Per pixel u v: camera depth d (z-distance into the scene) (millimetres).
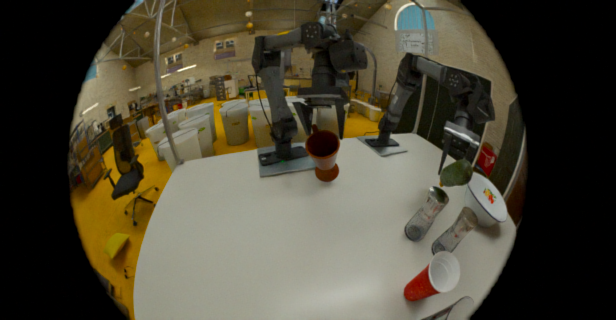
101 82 2449
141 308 89
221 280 230
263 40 393
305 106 359
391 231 324
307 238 329
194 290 195
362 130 3334
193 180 496
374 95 4390
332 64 287
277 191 461
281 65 5585
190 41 6906
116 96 4613
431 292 117
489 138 2070
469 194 308
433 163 582
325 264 273
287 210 400
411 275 215
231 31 7543
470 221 156
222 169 556
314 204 417
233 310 180
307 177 517
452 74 205
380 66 8169
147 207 1339
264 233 339
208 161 606
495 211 219
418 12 3477
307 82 4827
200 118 2103
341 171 543
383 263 257
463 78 179
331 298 210
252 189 467
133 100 6829
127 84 5563
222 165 579
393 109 560
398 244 289
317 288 230
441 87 1122
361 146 708
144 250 230
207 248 288
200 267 244
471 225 150
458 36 2162
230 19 6303
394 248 282
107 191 1379
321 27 253
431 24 3277
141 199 1255
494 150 1907
